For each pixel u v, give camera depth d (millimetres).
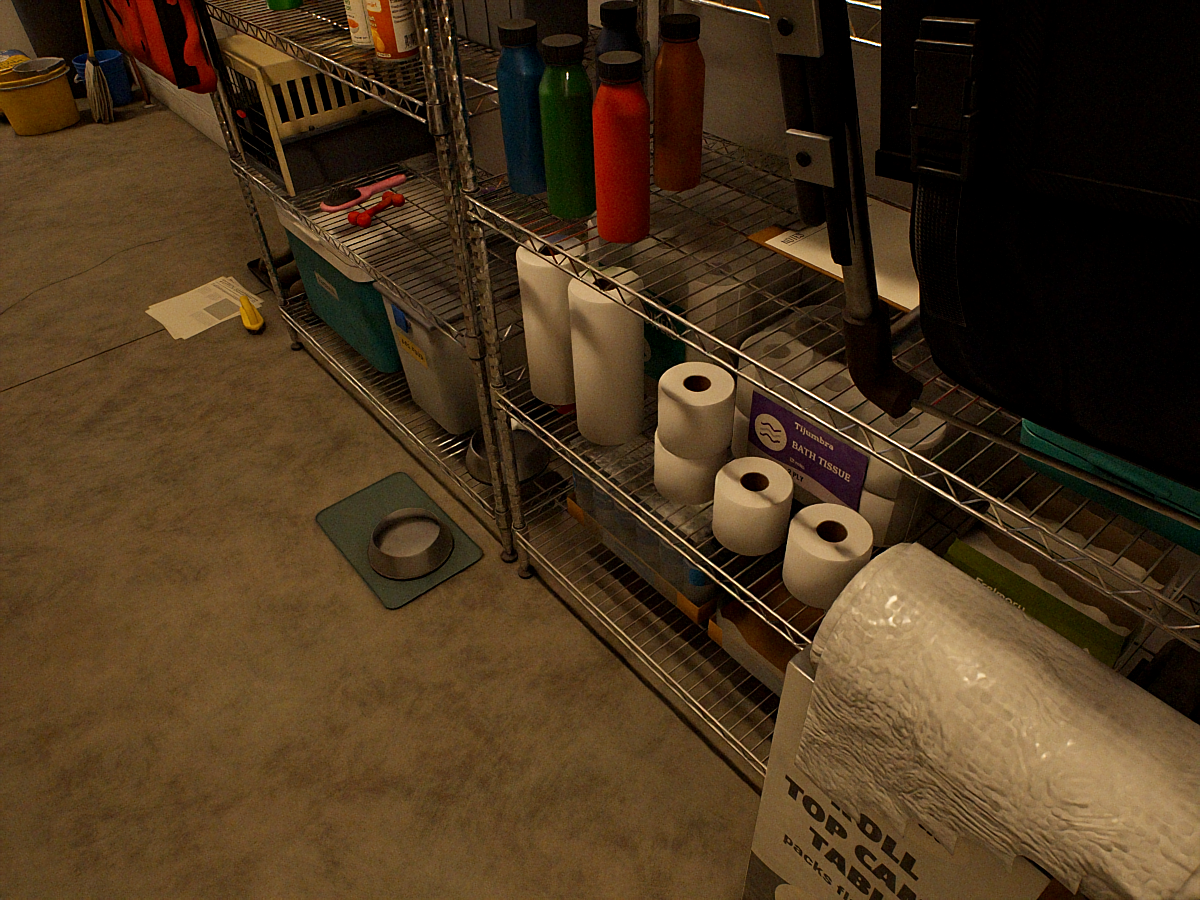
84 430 2385
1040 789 651
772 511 1172
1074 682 674
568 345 1432
